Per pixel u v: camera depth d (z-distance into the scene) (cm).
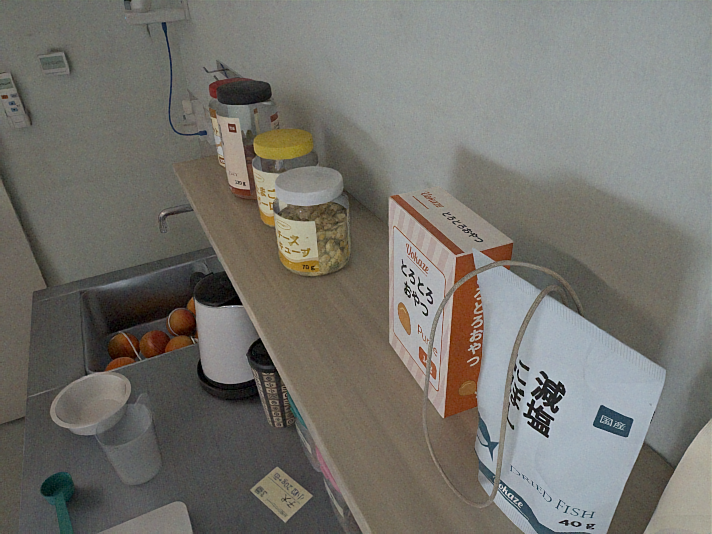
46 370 117.7
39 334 128.6
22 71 168.2
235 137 72.1
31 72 169.3
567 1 35.3
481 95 45.8
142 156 196.3
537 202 43.0
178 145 200.1
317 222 58.6
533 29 38.6
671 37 29.7
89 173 191.1
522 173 43.7
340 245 58.9
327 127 79.8
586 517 30.0
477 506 33.8
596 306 40.2
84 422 104.0
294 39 82.5
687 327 33.7
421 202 40.5
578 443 28.0
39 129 177.8
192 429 102.1
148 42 179.7
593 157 36.8
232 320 101.1
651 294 35.4
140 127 191.3
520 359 29.8
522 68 40.6
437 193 41.7
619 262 37.1
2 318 196.8
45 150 181.5
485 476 36.0
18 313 198.5
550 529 31.5
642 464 37.7
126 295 150.1
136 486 91.9
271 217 68.0
